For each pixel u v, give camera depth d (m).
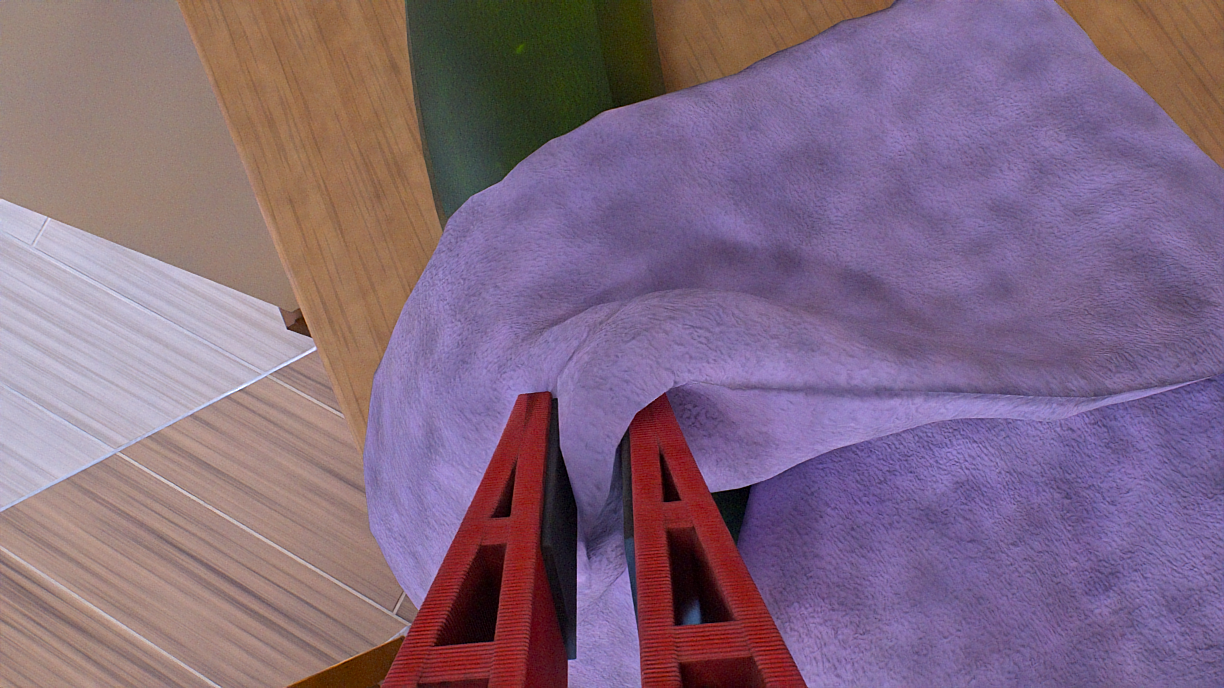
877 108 0.141
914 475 0.122
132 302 0.978
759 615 0.068
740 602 0.070
